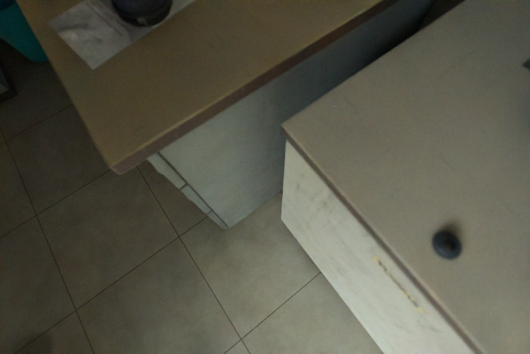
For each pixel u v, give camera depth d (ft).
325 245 2.040
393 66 1.307
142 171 3.676
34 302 3.100
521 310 0.912
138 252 3.281
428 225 1.024
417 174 1.100
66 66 1.228
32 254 3.300
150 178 3.636
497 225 1.018
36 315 3.049
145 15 1.207
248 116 1.525
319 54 1.494
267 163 2.299
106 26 1.315
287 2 1.348
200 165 1.609
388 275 1.286
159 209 3.474
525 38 1.352
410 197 1.066
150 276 3.176
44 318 3.036
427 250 0.991
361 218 1.059
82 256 3.278
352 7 1.324
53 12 1.361
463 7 1.442
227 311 3.021
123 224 3.412
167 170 1.455
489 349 0.874
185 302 3.065
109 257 3.267
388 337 2.086
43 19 1.344
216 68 1.204
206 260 3.228
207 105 1.133
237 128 1.550
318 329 2.936
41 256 3.289
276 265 3.189
